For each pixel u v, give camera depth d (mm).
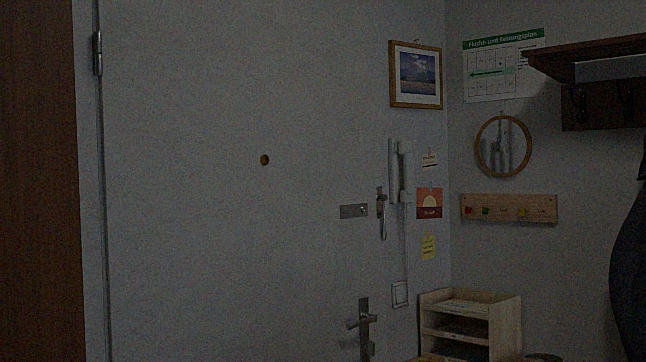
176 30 1533
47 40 1312
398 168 2113
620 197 1930
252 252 1691
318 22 1856
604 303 1975
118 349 1432
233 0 1648
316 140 1850
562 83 2038
